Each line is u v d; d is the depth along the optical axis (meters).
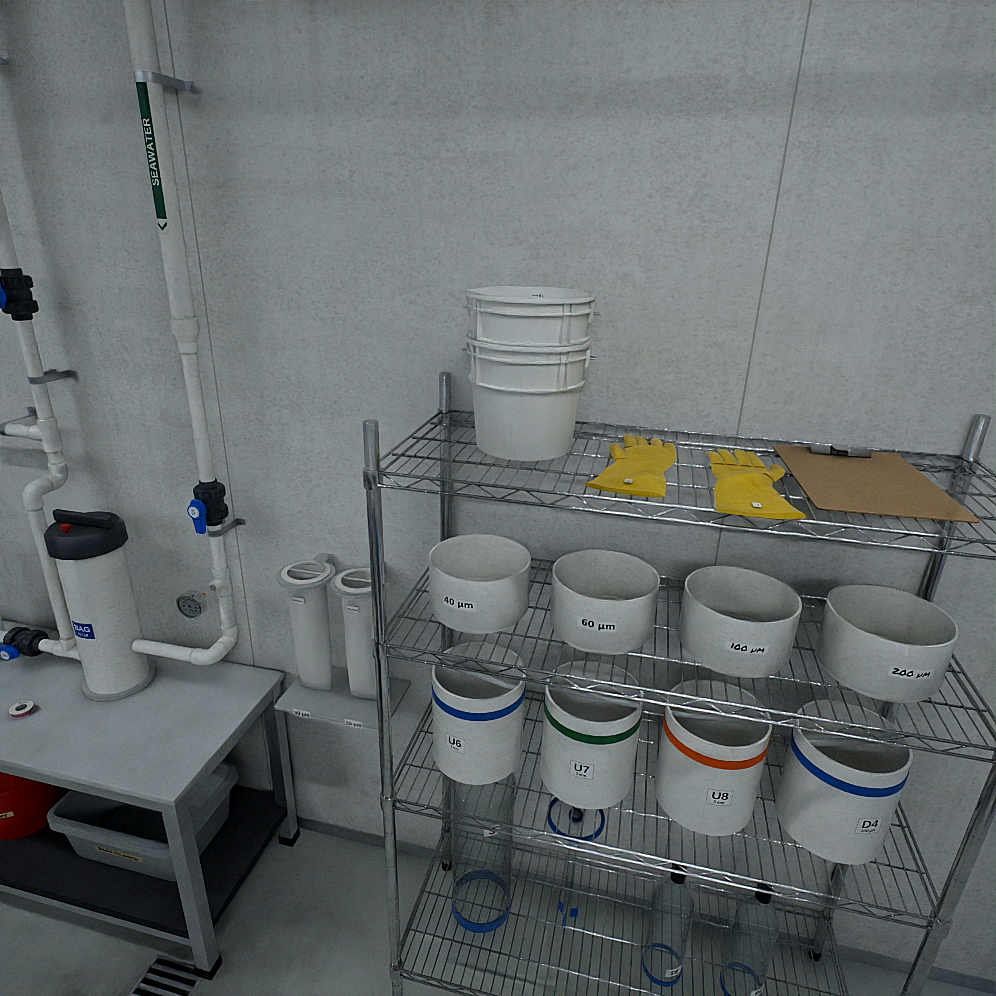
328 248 1.401
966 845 1.081
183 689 1.768
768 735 1.243
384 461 1.554
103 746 1.572
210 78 1.331
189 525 1.763
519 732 1.413
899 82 1.076
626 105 1.178
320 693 1.715
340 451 1.572
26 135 1.470
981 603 1.347
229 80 1.324
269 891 1.898
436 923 1.824
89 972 1.683
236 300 1.494
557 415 1.124
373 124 1.290
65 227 1.530
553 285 1.319
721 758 1.221
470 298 1.104
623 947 1.777
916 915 1.153
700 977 1.711
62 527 1.557
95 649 1.670
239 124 1.351
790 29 1.085
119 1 1.319
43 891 1.717
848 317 1.216
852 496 1.025
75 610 1.631
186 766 1.522
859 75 1.085
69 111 1.426
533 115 1.219
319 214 1.379
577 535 1.505
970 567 1.326
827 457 1.200
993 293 1.150
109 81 1.382
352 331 1.455
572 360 1.087
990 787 1.033
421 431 1.503
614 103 1.181
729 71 1.124
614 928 1.825
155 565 1.844
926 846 1.584
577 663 1.439
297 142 1.336
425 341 1.424
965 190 1.107
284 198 1.384
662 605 1.519
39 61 1.402
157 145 1.305
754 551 1.420
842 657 1.122
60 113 1.433
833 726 1.360
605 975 1.710
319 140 1.325
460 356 1.418
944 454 1.251
